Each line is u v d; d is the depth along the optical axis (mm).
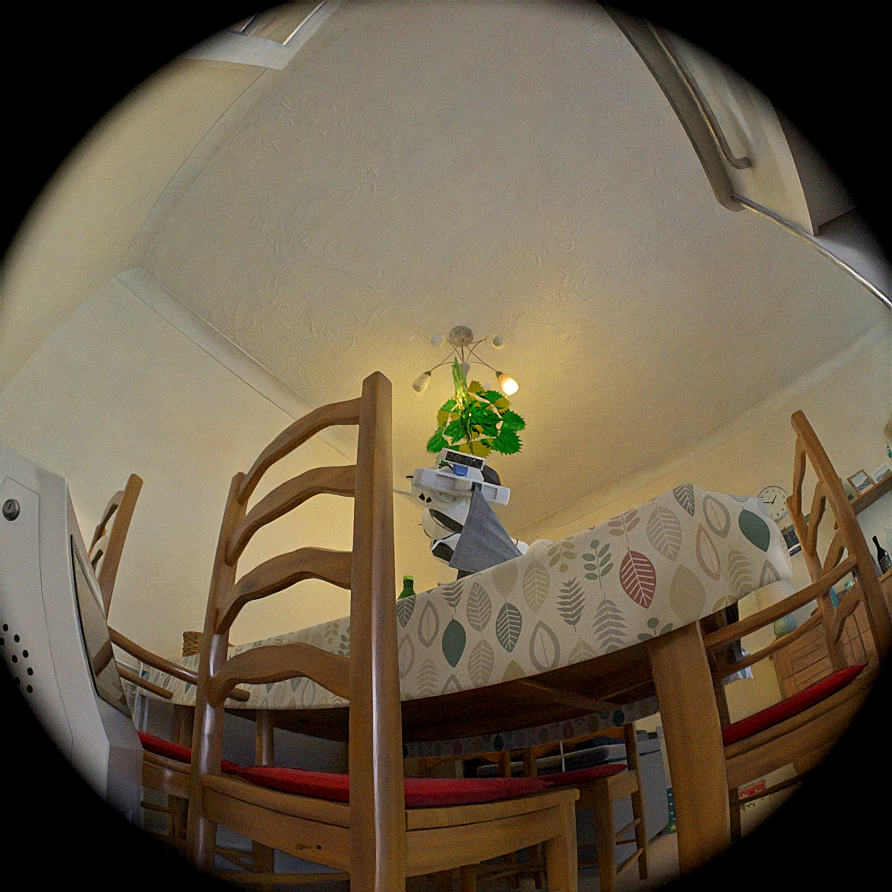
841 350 2067
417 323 2089
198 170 1379
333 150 1430
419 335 2139
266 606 1672
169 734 1016
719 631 548
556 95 1253
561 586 515
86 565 411
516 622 522
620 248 1781
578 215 1675
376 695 345
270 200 1565
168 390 1719
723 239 1673
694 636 410
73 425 1225
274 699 681
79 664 241
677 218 1631
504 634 520
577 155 1460
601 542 514
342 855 255
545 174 1538
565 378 2347
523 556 579
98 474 1265
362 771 297
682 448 2761
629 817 1044
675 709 372
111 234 1171
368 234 1738
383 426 570
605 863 571
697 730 340
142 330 1689
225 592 630
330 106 1274
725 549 406
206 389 1925
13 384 996
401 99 1280
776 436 2323
